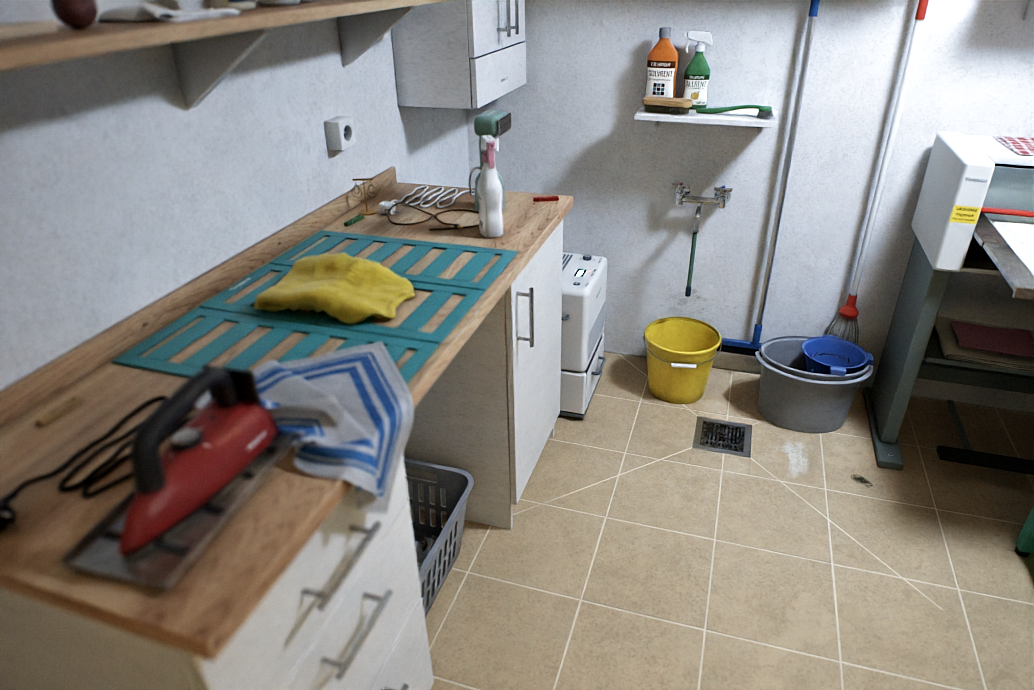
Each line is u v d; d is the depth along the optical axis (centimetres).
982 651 167.8
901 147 225.7
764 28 221.4
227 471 89.2
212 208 144.2
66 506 89.3
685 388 259.4
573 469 232.0
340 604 104.7
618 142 254.4
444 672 166.3
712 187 251.7
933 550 197.3
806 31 214.5
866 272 249.3
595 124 253.7
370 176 204.7
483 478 200.6
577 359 242.2
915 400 264.0
